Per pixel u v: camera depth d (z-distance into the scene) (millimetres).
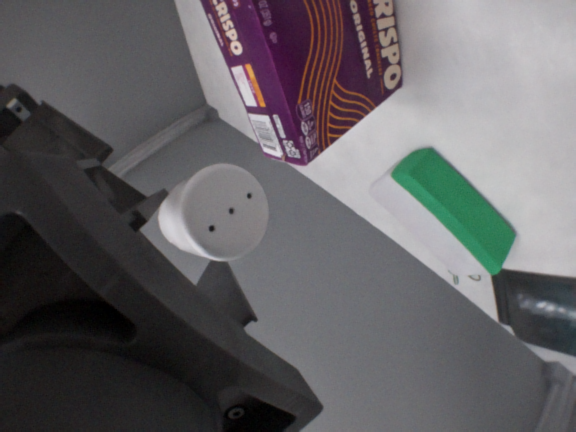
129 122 641
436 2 179
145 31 505
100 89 512
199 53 614
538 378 314
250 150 715
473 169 277
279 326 440
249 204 117
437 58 222
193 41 589
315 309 456
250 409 64
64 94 441
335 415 340
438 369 367
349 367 389
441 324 416
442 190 284
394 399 347
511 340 371
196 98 778
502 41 158
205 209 101
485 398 318
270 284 489
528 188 224
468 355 372
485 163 257
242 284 490
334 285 481
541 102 163
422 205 317
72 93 456
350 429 323
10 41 279
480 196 282
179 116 772
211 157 708
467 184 287
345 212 579
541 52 137
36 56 338
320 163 556
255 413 64
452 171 293
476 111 227
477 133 243
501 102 197
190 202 97
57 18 326
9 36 272
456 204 278
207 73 664
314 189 621
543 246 241
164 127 752
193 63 682
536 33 130
